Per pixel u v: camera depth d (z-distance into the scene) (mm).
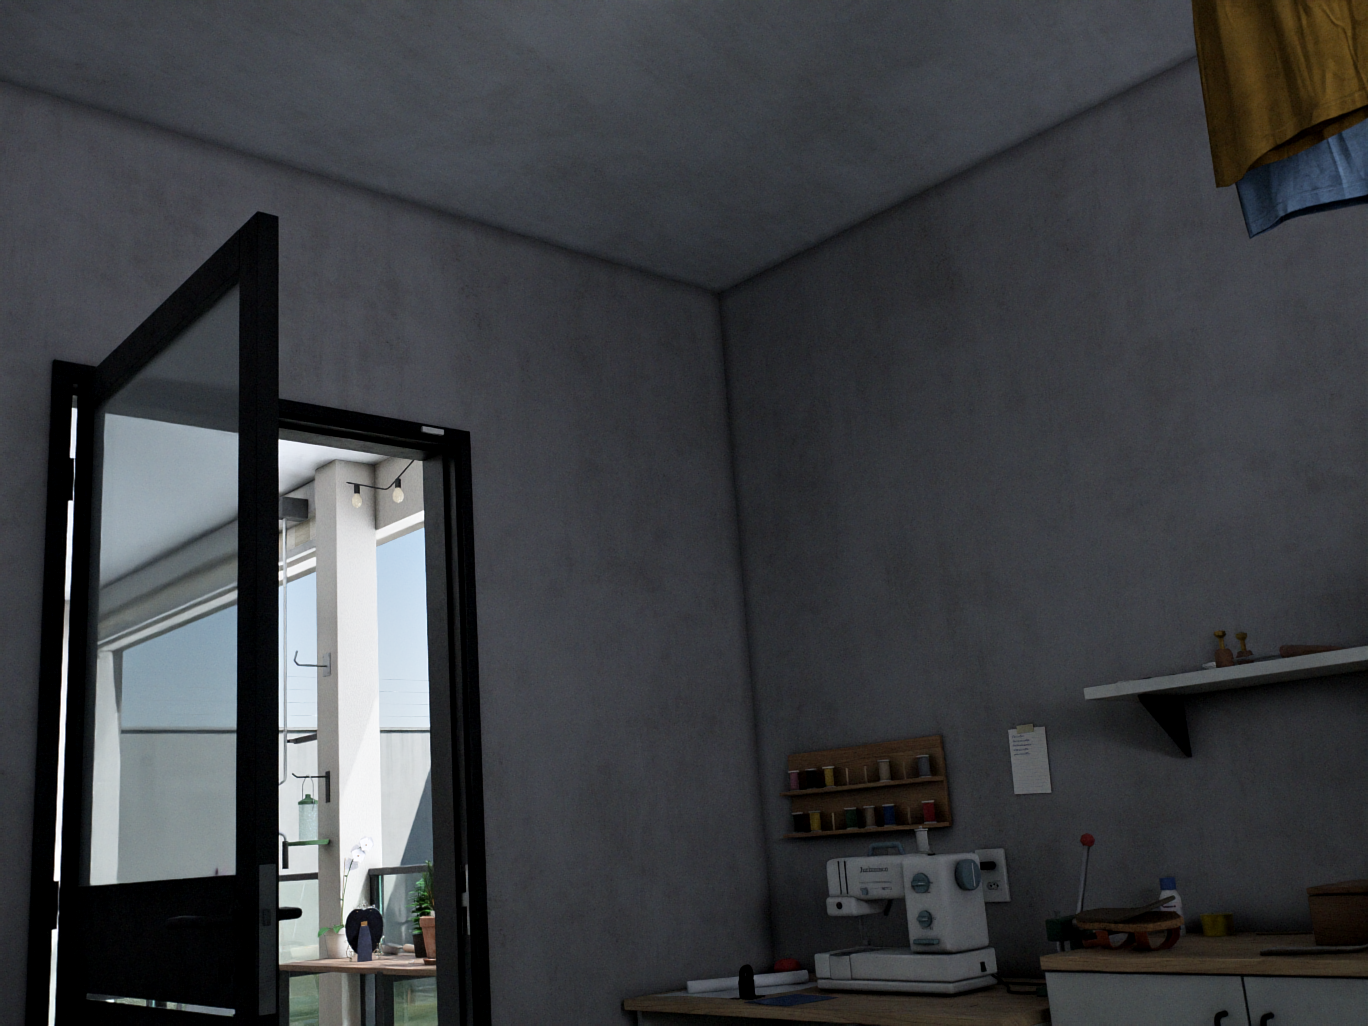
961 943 2881
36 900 2457
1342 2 1418
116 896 2247
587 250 3757
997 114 3195
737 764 3729
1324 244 2746
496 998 3060
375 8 2627
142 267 2885
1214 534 2855
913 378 3512
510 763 3228
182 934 2008
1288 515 2741
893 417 3548
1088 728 3026
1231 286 2886
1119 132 3131
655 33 2776
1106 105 3165
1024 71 3020
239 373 2056
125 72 2774
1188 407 2929
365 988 4996
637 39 2792
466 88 2923
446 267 3438
